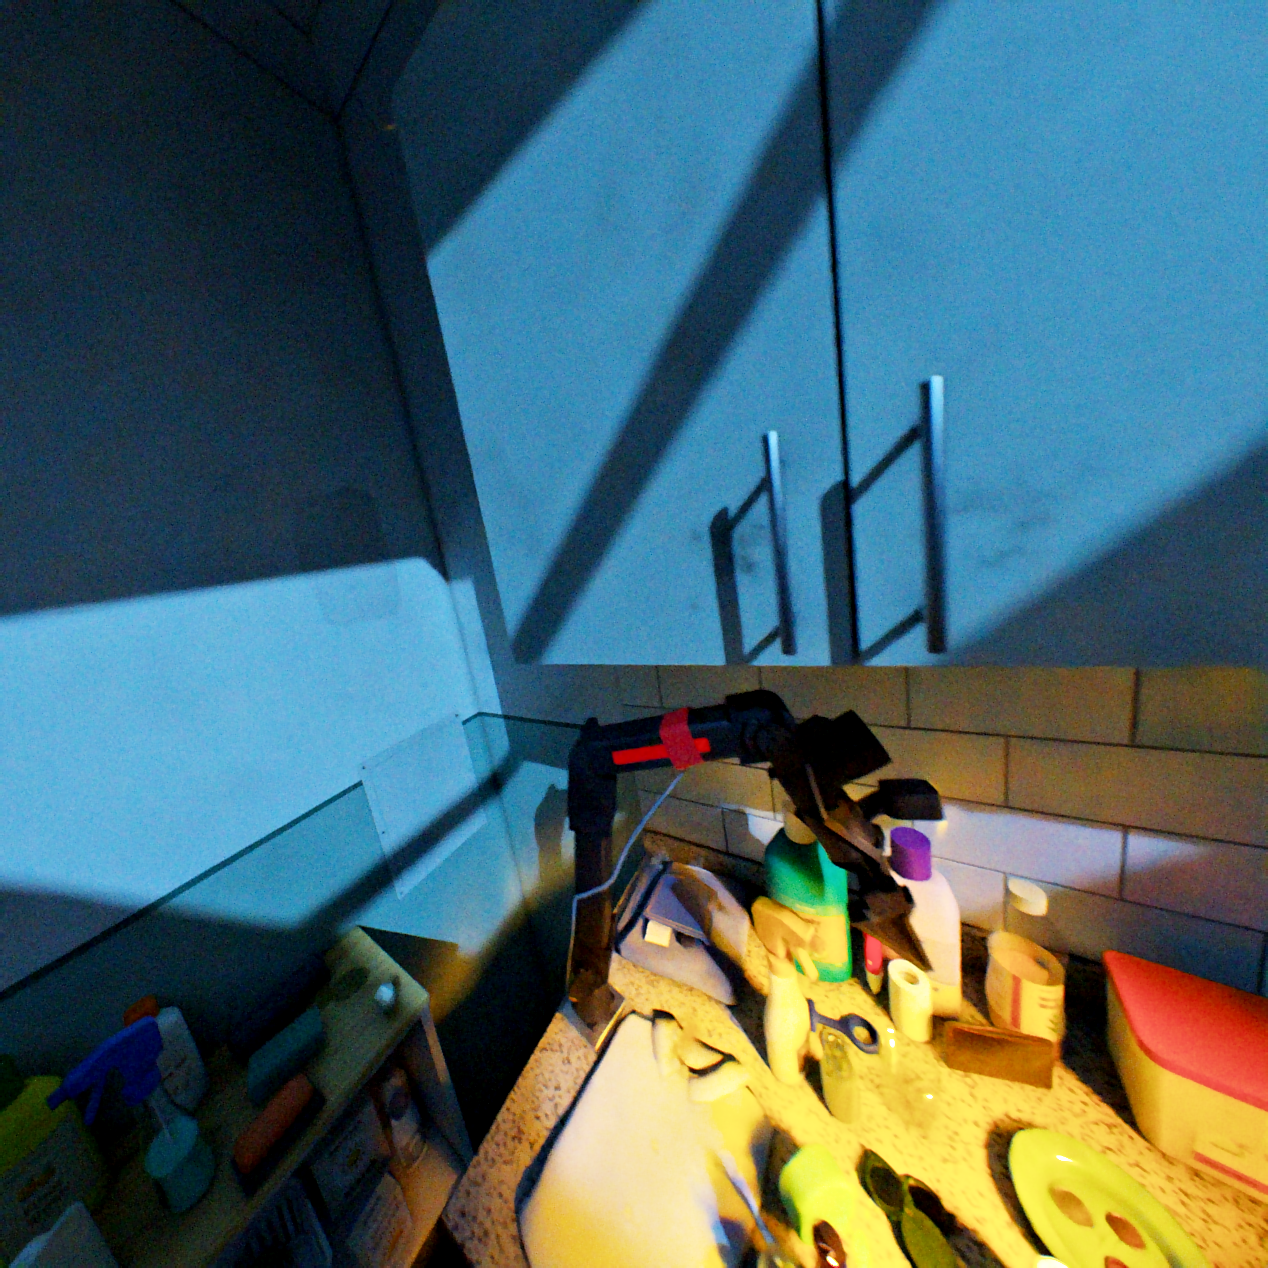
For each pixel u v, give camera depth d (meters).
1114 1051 0.452
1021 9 0.210
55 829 0.569
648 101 0.318
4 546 0.546
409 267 0.921
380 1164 0.790
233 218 0.771
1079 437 0.233
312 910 0.825
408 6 0.755
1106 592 0.242
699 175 0.310
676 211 0.325
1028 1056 0.447
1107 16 0.196
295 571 0.829
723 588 0.379
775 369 0.312
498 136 0.399
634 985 0.648
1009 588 0.266
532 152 0.383
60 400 0.591
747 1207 0.410
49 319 0.586
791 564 0.340
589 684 0.913
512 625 0.571
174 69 0.712
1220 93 0.185
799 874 0.573
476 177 0.426
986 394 0.251
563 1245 0.408
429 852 1.047
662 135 0.318
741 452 0.341
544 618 0.530
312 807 0.834
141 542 0.651
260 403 0.793
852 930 0.660
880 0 0.237
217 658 0.722
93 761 0.600
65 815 0.577
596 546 0.452
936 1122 0.445
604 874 0.533
